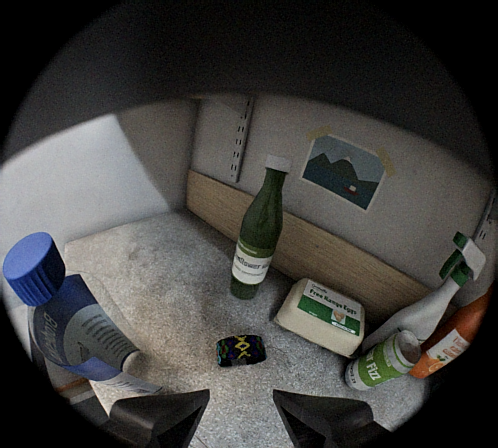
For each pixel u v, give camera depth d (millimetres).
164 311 223
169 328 200
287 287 332
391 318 167
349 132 216
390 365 89
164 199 487
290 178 314
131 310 202
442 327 98
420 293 168
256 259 231
